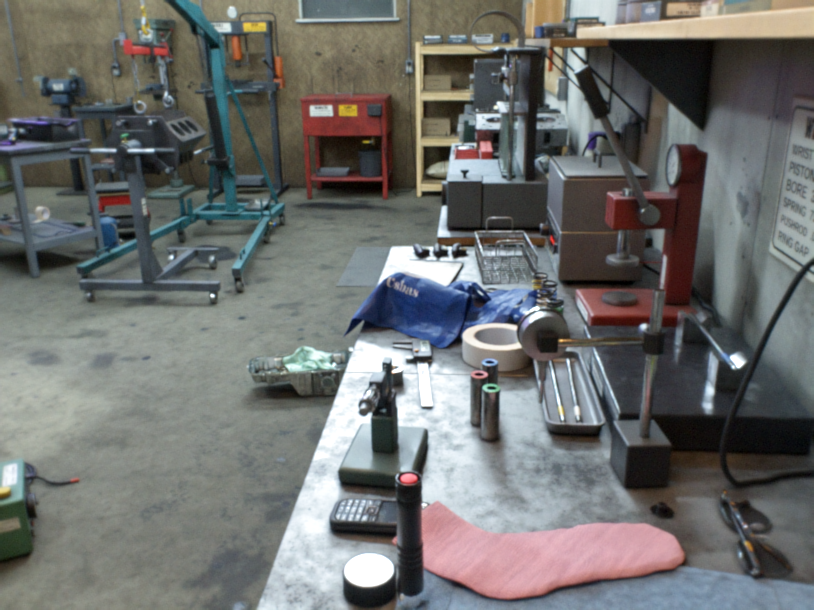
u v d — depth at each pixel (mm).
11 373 3353
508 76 1883
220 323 3907
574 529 764
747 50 1285
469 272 1644
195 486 2476
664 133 1812
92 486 2487
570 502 826
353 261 4958
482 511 812
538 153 3321
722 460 835
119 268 4891
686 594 683
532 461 907
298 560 741
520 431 976
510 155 1949
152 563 2115
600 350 1098
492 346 1154
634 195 1290
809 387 1036
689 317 1131
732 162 1346
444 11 6830
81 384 3232
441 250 1776
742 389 805
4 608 1961
